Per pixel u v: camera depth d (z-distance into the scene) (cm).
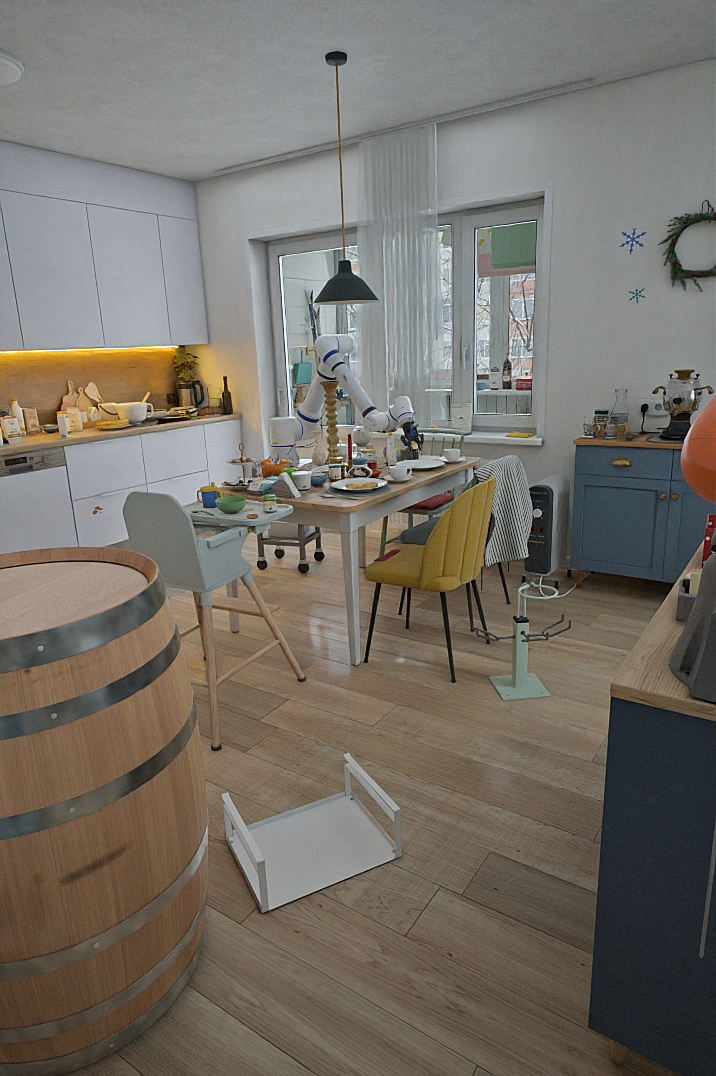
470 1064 137.5
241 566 269.0
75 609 134.7
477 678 294.0
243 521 266.0
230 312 537.1
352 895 180.9
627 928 123.0
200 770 153.9
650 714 110.8
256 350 531.3
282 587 415.7
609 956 126.7
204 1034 145.8
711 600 107.4
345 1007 150.4
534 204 408.6
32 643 116.3
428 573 283.7
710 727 105.9
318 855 195.0
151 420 525.1
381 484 317.5
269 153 456.8
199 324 546.8
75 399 494.9
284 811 214.8
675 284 359.9
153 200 497.4
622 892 121.8
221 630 355.7
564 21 283.1
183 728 143.6
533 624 346.9
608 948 126.4
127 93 341.3
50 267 439.5
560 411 410.3
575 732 251.0
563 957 160.4
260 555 446.5
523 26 286.0
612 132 359.0
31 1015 130.2
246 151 450.0
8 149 409.4
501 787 222.0
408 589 337.8
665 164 349.2
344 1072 137.0
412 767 234.4
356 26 279.8
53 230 438.2
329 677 300.5
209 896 182.6
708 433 103.3
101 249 467.7
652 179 354.1
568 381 403.3
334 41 292.7
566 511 405.9
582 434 406.3
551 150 377.8
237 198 506.2
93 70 312.1
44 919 124.1
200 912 157.7
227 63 310.6
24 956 125.1
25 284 427.6
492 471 321.6
